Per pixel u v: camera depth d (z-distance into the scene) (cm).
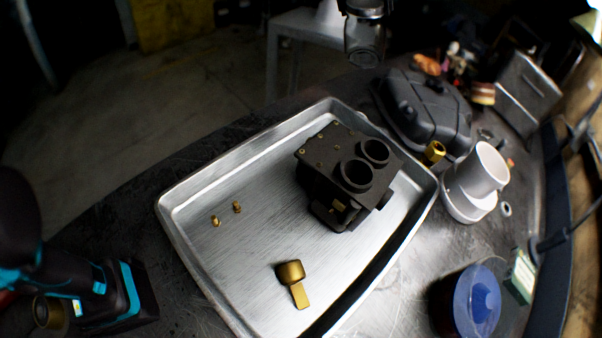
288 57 231.0
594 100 20.0
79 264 11.6
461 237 30.5
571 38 36.1
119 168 133.7
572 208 23.9
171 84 190.9
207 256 26.3
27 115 163.4
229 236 28.1
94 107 169.9
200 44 243.8
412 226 27.4
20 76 224.6
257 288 24.8
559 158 37.7
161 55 227.4
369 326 23.0
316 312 23.7
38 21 110.2
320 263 27.2
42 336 11.7
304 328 22.5
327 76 214.1
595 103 18.8
